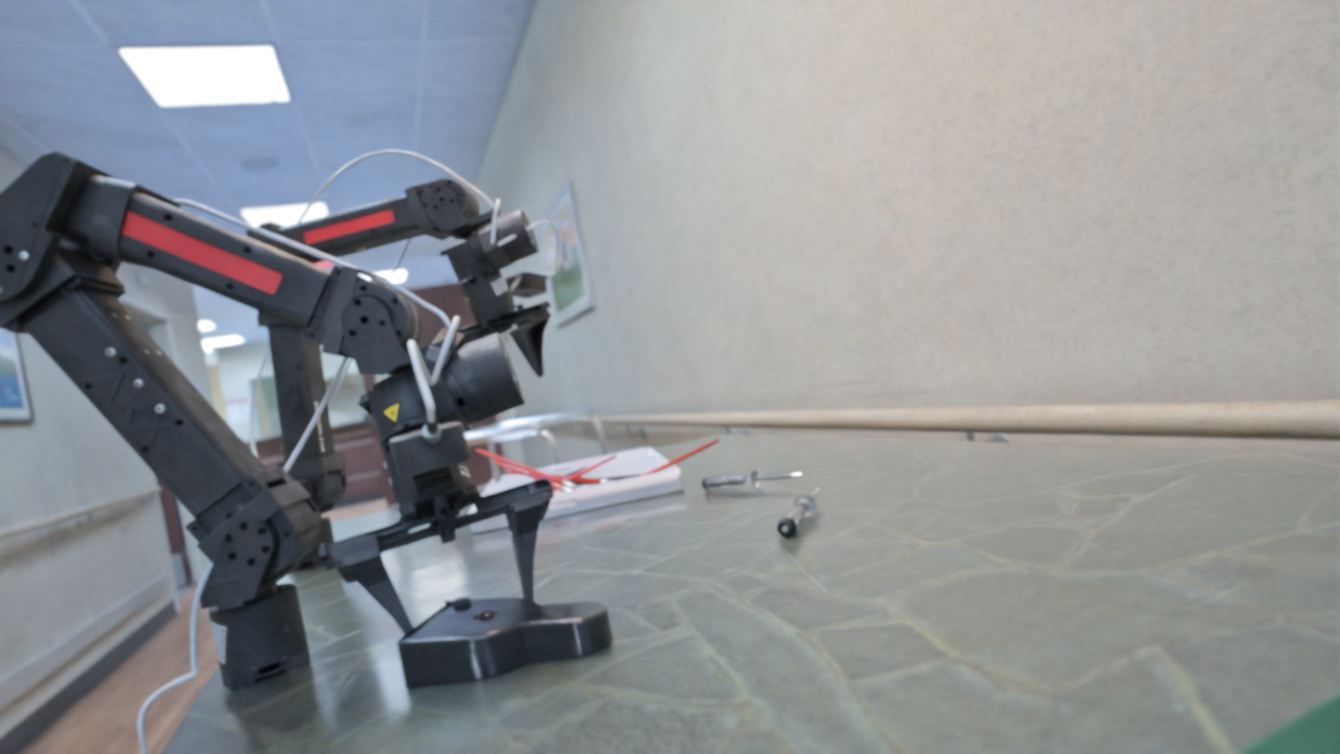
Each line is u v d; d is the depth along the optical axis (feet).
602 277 9.715
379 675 1.650
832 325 5.006
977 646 1.252
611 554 2.410
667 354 8.001
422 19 10.301
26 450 10.693
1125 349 3.050
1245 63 2.463
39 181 1.661
